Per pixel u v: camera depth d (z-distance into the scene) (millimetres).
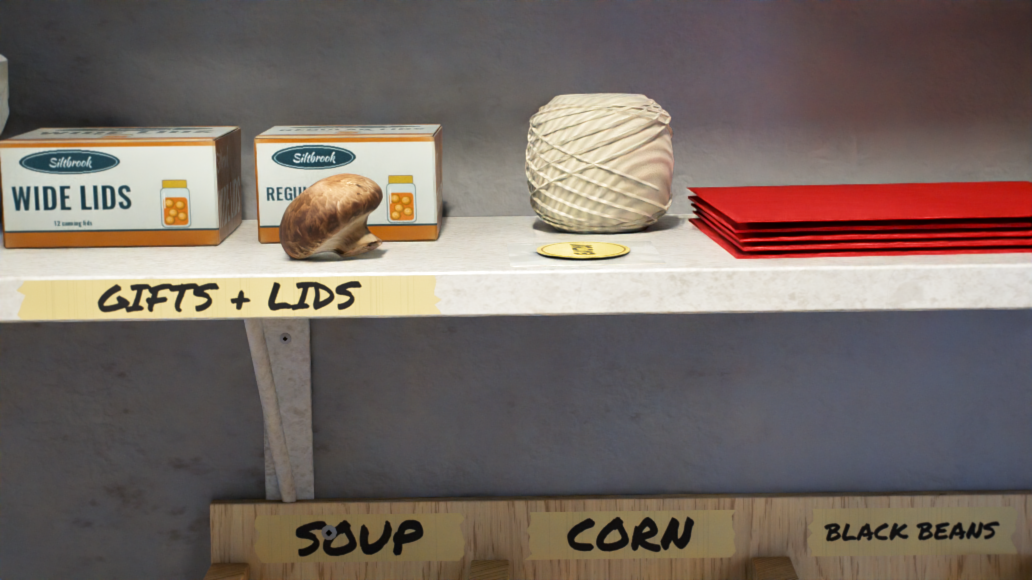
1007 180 1281
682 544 1293
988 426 1296
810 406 1296
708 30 1273
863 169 1281
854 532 1291
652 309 1064
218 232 1166
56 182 1162
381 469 1302
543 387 1296
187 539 1308
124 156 1160
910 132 1278
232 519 1294
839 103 1277
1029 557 1292
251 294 1064
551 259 1095
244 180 1285
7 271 1084
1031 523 1290
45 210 1164
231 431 1301
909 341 1291
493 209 1285
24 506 1307
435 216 1172
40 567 1311
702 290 1063
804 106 1277
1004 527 1290
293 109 1280
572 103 1188
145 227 1165
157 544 1308
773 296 1063
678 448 1299
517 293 1063
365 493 1304
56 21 1276
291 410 1295
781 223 1107
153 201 1163
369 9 1273
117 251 1152
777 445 1299
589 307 1064
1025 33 1272
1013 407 1295
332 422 1300
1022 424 1296
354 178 1107
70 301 1065
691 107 1278
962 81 1275
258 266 1088
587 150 1178
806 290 1062
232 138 1222
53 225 1165
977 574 1294
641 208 1188
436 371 1296
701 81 1276
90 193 1163
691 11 1272
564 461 1301
